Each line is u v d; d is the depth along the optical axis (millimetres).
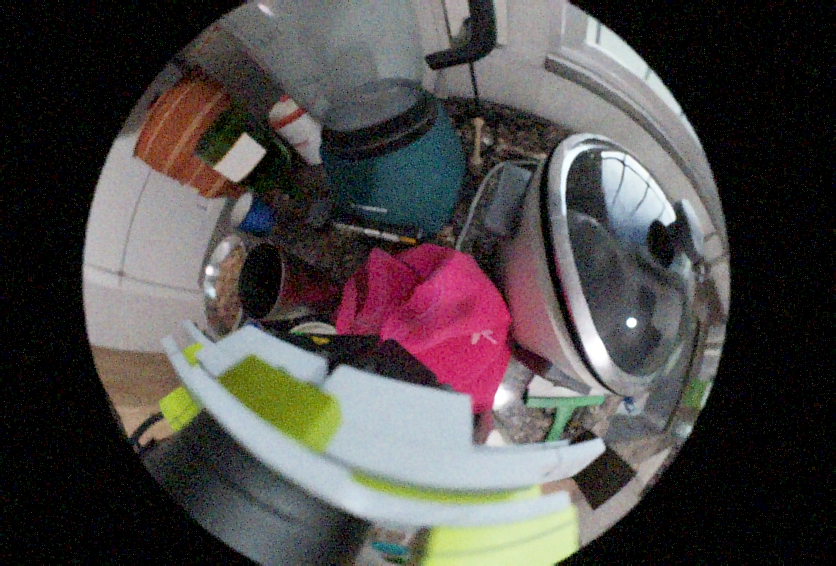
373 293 208
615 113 102
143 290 232
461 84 228
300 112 234
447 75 217
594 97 109
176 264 368
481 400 207
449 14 82
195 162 192
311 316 313
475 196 285
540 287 107
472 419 234
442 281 132
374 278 210
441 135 172
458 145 215
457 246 277
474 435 220
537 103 195
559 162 94
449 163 202
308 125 268
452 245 284
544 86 154
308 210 354
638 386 54
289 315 184
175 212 312
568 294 84
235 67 151
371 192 203
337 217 260
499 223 146
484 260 271
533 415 214
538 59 110
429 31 128
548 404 200
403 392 52
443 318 138
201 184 245
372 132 144
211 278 301
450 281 135
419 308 125
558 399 197
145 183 149
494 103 238
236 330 244
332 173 196
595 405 185
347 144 156
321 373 59
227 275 296
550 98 170
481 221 152
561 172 92
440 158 184
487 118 268
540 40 73
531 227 113
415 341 142
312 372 54
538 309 115
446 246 286
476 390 209
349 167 179
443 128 173
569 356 93
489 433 171
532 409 217
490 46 58
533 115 220
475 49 65
